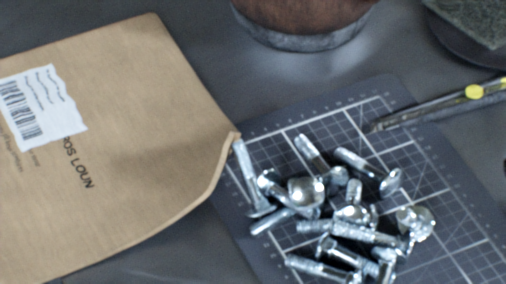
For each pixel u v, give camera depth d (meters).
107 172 1.009
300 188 0.944
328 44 1.093
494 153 1.030
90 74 1.075
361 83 1.073
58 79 1.071
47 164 1.014
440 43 1.107
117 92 1.063
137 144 1.027
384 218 0.986
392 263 0.934
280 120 1.047
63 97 1.059
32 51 1.091
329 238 0.951
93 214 0.982
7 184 1.000
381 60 1.093
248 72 1.083
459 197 0.999
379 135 1.038
